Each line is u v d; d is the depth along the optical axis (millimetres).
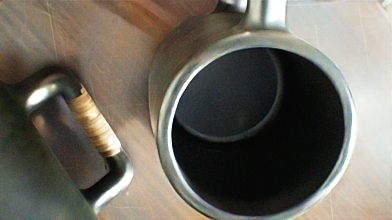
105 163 359
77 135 365
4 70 353
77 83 348
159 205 378
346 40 369
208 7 358
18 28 350
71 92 346
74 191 324
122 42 357
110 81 361
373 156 386
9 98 313
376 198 392
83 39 354
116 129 367
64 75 342
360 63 373
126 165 356
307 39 367
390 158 387
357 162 385
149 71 362
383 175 389
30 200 295
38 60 354
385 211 394
